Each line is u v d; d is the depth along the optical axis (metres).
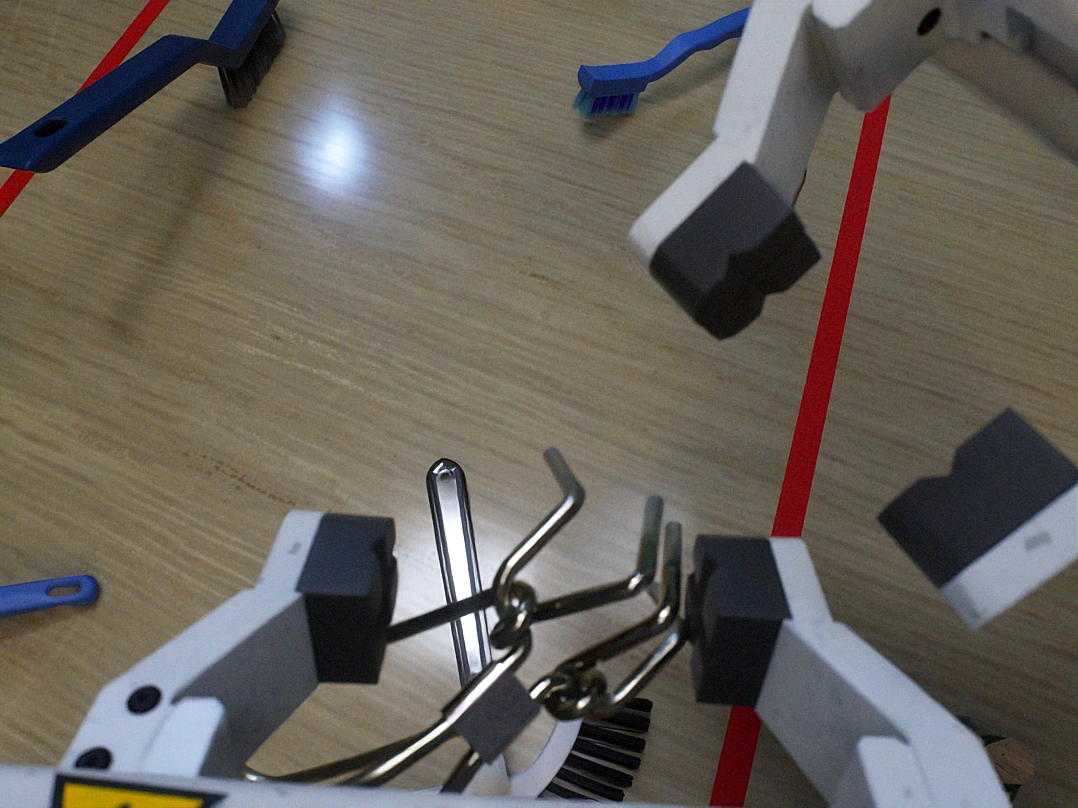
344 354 0.485
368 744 0.388
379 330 0.492
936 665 0.401
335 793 0.072
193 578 0.425
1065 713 0.390
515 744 0.388
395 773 0.101
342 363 0.482
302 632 0.104
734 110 0.101
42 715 0.396
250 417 0.467
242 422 0.466
